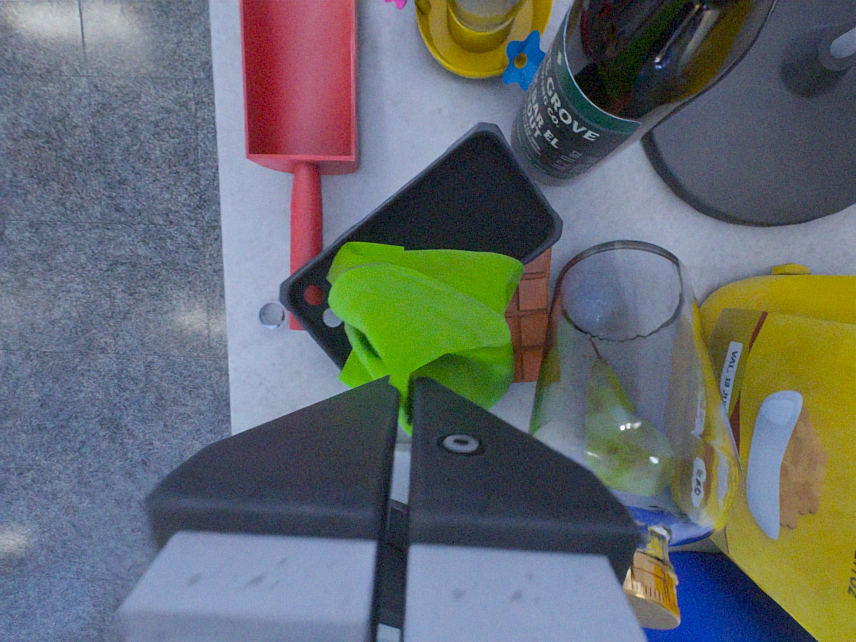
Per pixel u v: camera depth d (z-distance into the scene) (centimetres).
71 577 133.2
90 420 124.1
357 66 23.1
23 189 113.7
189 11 104.6
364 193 26.5
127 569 131.8
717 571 27.6
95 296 117.7
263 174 26.6
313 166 23.5
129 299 117.4
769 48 22.5
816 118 23.0
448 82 25.3
